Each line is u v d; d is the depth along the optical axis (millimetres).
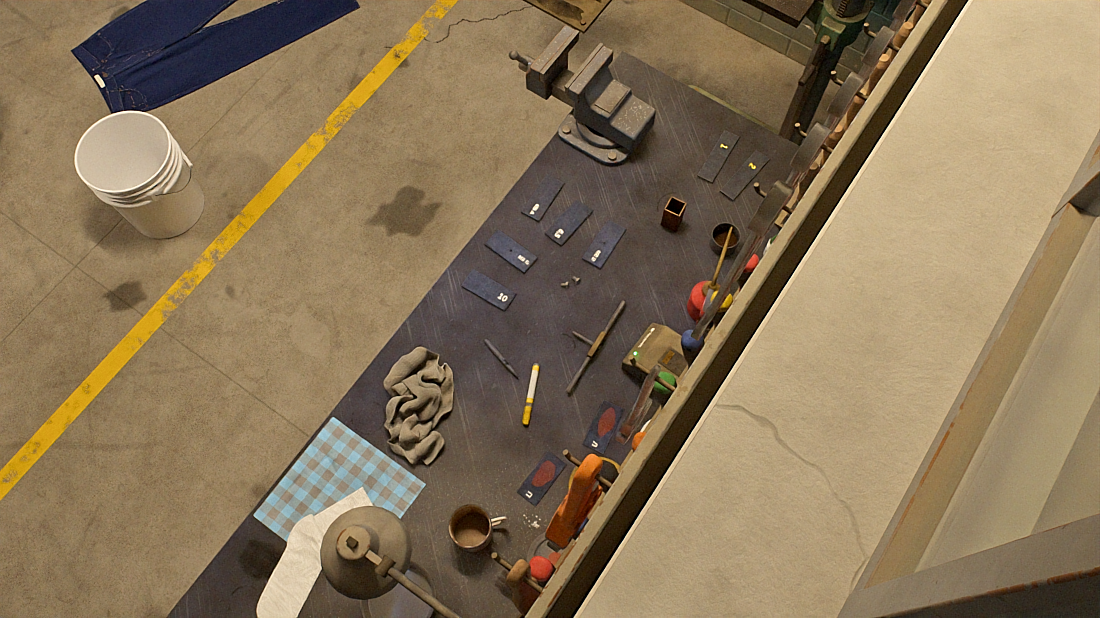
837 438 699
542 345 2060
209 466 2870
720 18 3517
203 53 3498
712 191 2213
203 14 3572
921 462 689
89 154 2970
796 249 896
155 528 2795
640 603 653
